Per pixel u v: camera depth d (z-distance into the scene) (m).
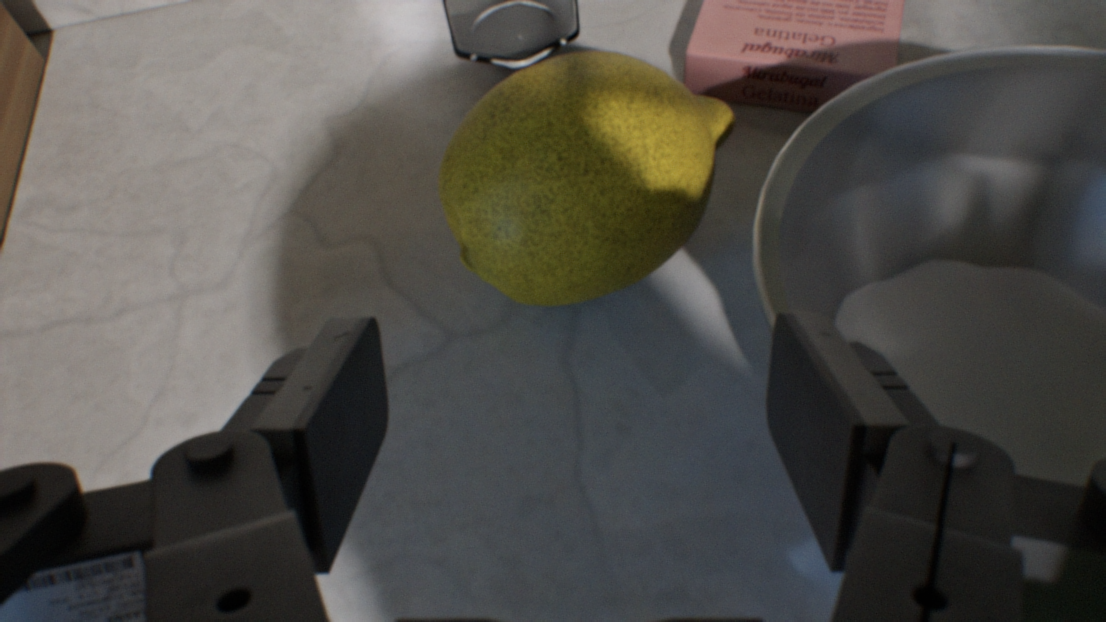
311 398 0.099
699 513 0.221
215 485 0.081
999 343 0.242
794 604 0.205
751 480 0.226
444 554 0.221
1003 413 0.229
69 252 0.302
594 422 0.241
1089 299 0.243
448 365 0.257
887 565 0.061
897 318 0.250
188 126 0.339
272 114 0.339
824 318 0.119
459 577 0.217
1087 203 0.236
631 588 0.211
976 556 0.062
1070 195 0.237
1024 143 0.230
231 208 0.308
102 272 0.294
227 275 0.288
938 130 0.230
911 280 0.256
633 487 0.228
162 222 0.307
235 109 0.343
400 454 0.240
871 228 0.243
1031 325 0.245
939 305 0.252
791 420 0.117
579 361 0.254
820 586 0.207
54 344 0.277
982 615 0.056
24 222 0.314
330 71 0.352
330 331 0.118
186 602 0.059
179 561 0.063
